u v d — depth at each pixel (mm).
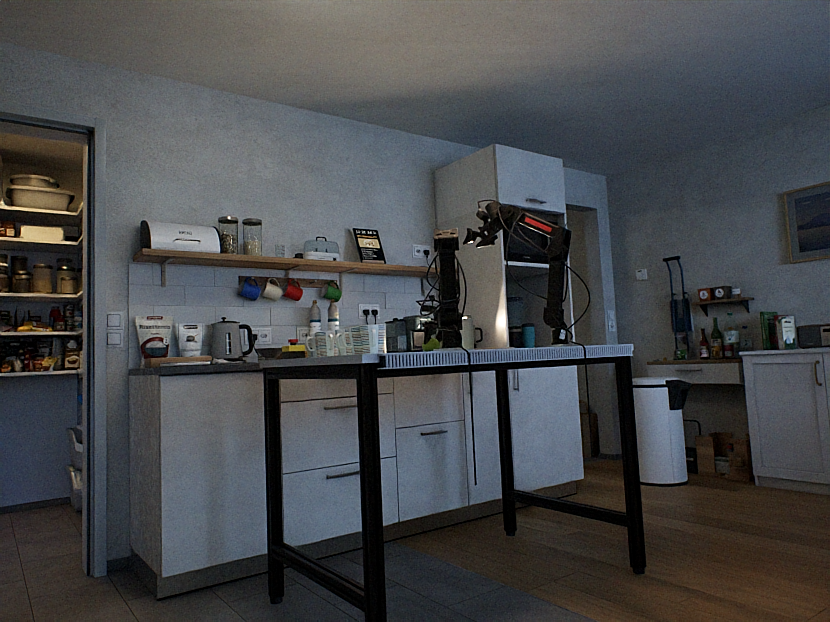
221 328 3011
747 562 2493
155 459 2426
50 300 4189
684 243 4652
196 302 3098
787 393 3676
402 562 2689
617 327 5130
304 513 2684
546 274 4041
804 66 3325
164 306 3005
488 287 3644
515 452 3466
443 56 3032
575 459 3757
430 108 3654
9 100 2711
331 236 3605
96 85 2928
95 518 2699
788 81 3507
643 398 4019
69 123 2797
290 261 3194
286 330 3372
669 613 2048
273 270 3362
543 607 2143
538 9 2657
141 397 2650
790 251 4021
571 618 2044
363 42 2865
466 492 3229
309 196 3545
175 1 2480
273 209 3405
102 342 2783
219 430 2502
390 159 3915
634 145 4484
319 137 3623
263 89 3303
